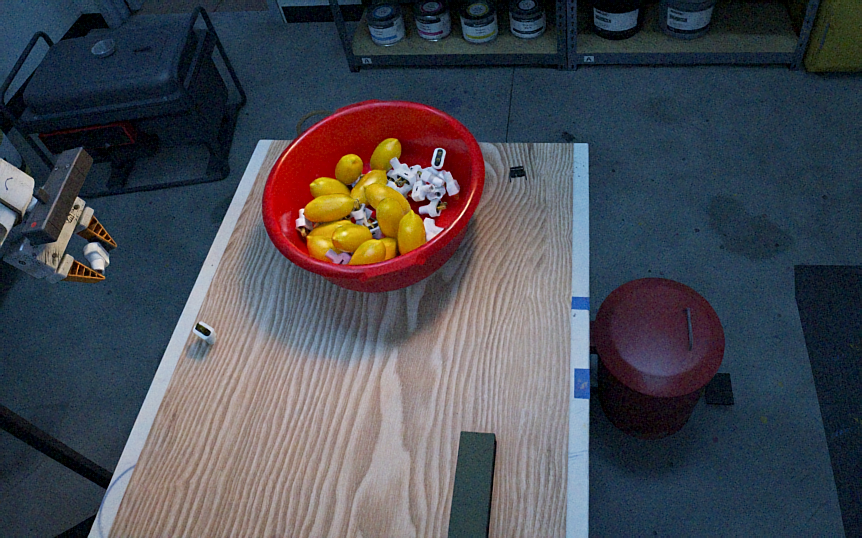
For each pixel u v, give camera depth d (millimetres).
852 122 2442
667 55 2694
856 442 1641
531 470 898
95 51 2300
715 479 1628
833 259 2042
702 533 1542
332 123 1252
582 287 1099
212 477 926
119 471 943
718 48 2669
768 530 1528
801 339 1868
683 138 2473
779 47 2637
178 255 2310
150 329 2103
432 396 988
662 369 1476
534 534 838
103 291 2226
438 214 1210
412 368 1024
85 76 2247
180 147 2709
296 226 1172
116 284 2243
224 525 877
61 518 1689
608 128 2548
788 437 1679
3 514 1701
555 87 2744
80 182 751
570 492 874
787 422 1707
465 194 1243
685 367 1473
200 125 2327
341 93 2850
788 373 1802
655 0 2942
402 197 1195
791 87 2608
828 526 1515
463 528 817
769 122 2486
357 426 965
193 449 958
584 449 913
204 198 2493
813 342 1851
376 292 1108
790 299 1962
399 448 936
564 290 1096
